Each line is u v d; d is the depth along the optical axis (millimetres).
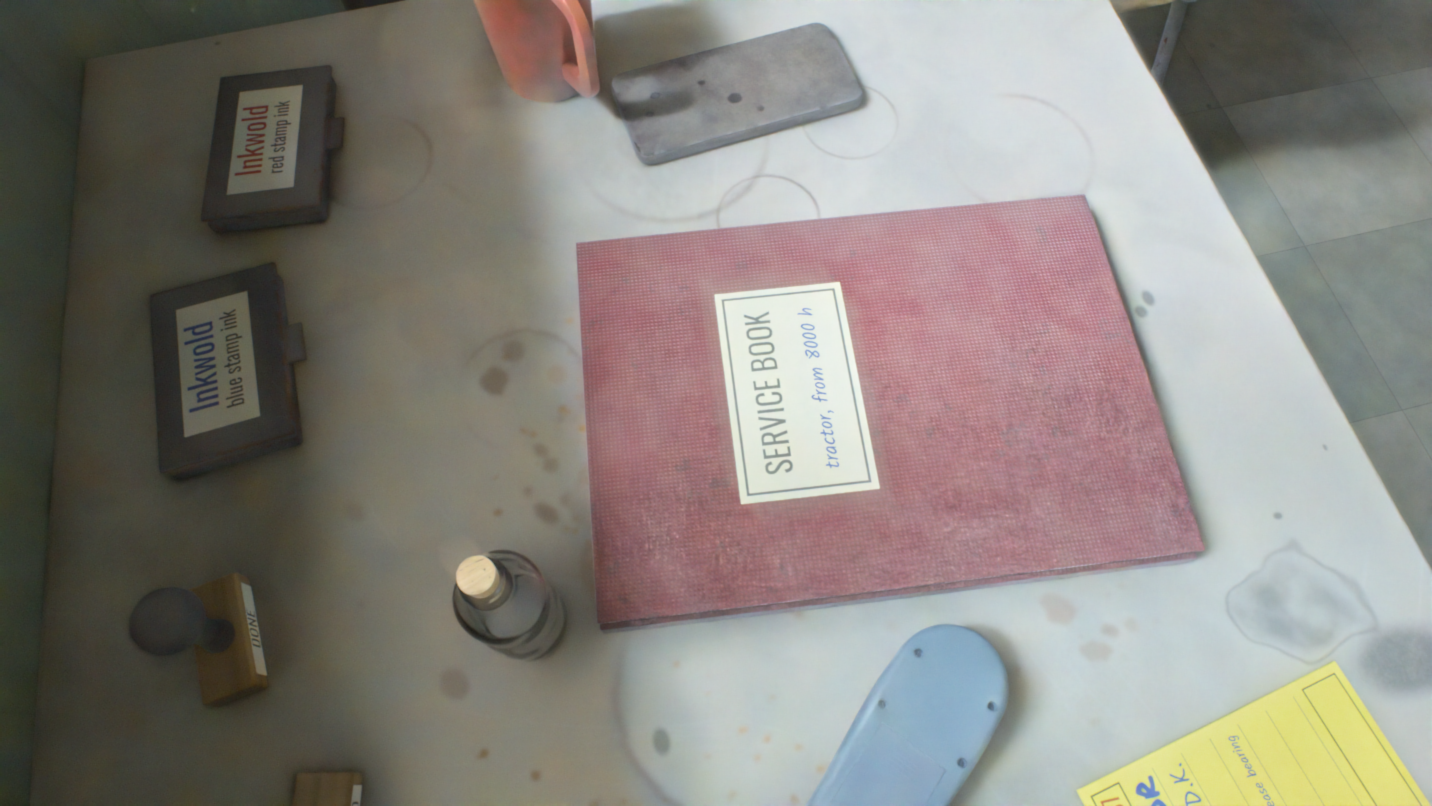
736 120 534
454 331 487
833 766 374
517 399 471
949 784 369
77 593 429
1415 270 1371
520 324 489
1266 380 475
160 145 541
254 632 411
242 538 440
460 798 392
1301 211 1416
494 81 560
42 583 432
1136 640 420
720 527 422
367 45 573
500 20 489
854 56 568
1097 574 432
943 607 426
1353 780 392
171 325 470
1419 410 1275
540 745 401
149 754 399
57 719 405
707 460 436
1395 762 395
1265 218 1411
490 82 560
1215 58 1549
